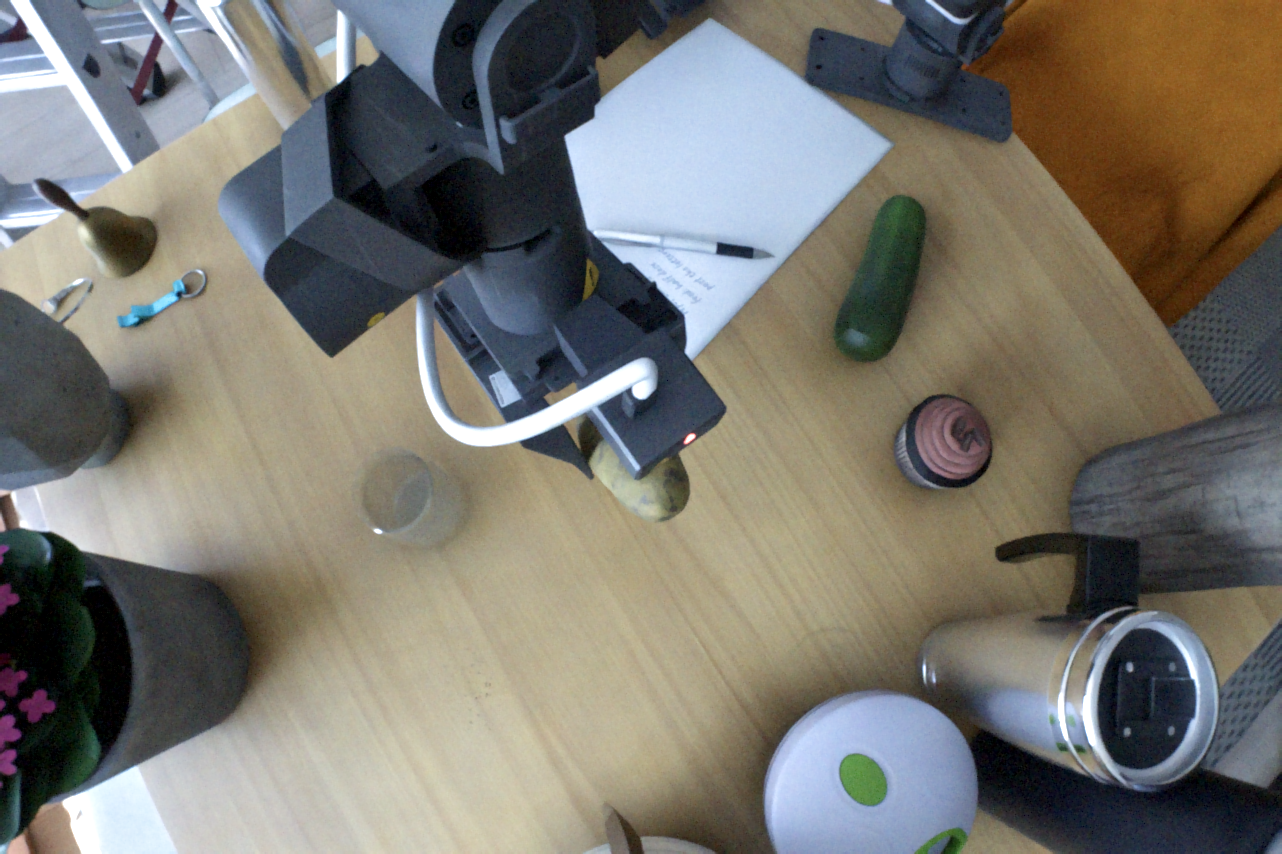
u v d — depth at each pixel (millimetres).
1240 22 592
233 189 166
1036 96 828
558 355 281
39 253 448
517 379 278
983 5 353
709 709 390
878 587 412
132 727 259
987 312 463
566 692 389
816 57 504
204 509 405
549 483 420
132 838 582
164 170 470
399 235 177
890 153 495
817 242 470
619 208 469
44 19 692
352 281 189
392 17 134
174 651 297
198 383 426
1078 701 226
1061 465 437
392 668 388
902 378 447
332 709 379
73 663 234
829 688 395
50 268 445
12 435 292
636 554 411
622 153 482
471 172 199
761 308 455
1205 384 1281
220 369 429
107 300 440
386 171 169
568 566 408
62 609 244
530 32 138
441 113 176
